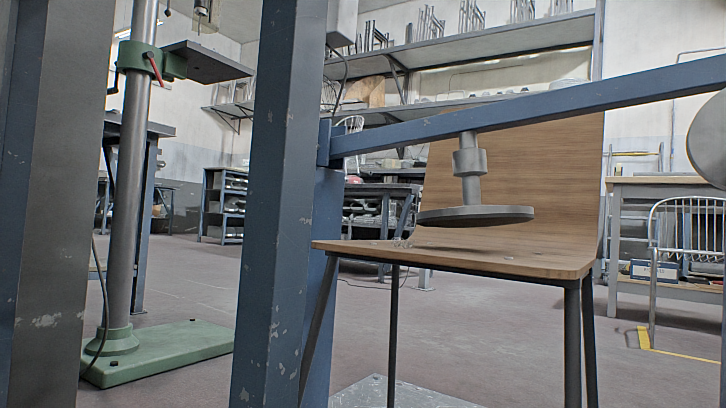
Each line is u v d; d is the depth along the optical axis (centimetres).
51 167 73.0
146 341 131.6
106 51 80.0
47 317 73.4
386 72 668.6
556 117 66.1
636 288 249.7
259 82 25.4
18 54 49.8
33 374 72.0
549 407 115.4
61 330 75.3
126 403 100.0
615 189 258.6
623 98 59.4
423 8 647.2
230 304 214.3
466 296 293.3
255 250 24.5
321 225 89.8
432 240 96.5
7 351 50.0
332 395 113.0
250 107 767.7
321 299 70.8
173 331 144.2
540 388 129.1
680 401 126.8
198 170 803.9
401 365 140.9
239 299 25.0
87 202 78.2
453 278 391.3
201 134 806.5
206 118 814.6
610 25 504.4
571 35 500.9
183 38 766.3
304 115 25.2
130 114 122.0
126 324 122.6
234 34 834.8
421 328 193.3
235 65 139.4
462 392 121.5
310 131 25.7
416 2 654.8
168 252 437.1
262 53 25.5
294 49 24.2
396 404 109.1
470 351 162.7
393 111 569.9
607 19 506.7
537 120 67.4
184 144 776.3
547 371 145.6
